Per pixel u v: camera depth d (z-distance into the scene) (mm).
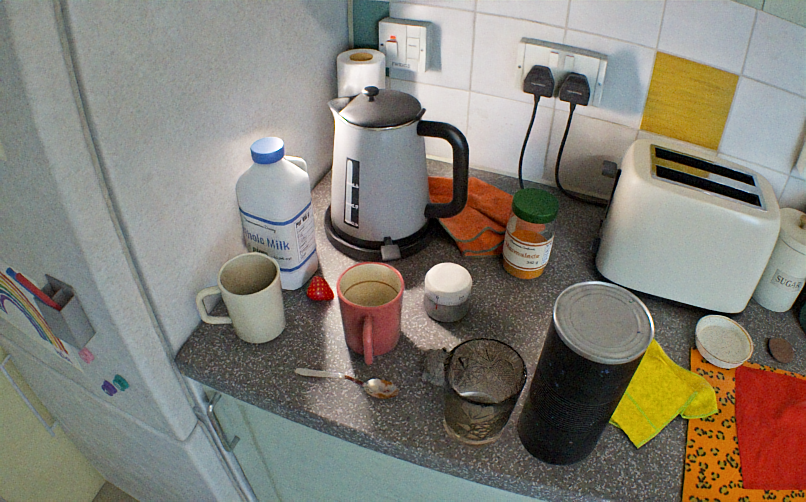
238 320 688
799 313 761
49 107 412
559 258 859
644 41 779
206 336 727
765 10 427
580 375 483
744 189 689
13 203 520
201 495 945
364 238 833
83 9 410
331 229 874
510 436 621
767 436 589
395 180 778
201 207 693
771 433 592
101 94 472
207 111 649
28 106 399
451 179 939
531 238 828
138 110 531
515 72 868
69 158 455
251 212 721
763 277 759
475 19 866
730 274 702
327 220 888
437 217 847
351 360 705
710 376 673
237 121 719
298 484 914
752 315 761
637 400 643
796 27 646
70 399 927
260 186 693
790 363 683
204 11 580
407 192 798
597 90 832
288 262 758
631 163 729
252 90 731
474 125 997
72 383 852
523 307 779
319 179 1017
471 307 778
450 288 721
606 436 616
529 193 779
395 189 786
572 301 513
